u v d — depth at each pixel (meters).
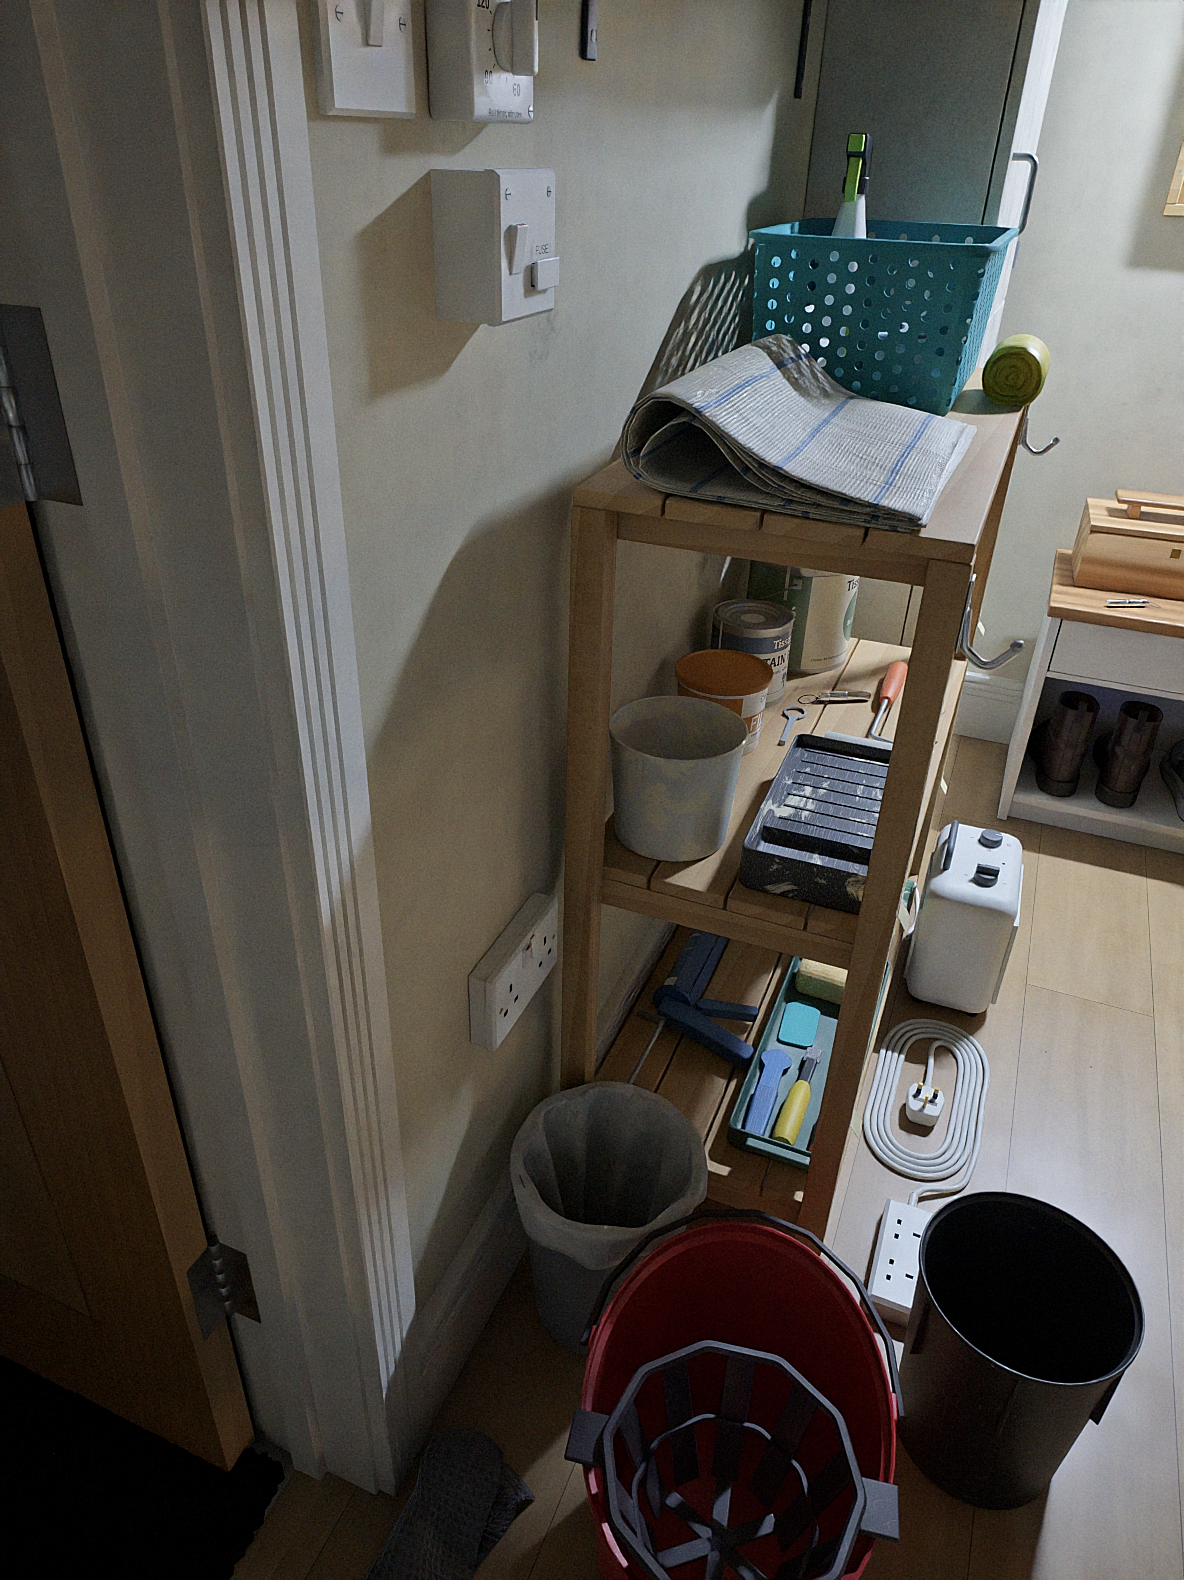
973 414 1.194
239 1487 1.050
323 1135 0.795
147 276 0.506
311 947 0.705
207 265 0.498
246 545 0.567
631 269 0.975
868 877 0.971
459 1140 1.062
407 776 0.794
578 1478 1.081
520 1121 1.230
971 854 1.647
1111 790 2.082
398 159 0.618
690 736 1.194
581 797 1.055
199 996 0.750
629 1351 1.013
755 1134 1.291
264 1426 1.089
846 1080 1.094
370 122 0.587
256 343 0.515
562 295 0.855
